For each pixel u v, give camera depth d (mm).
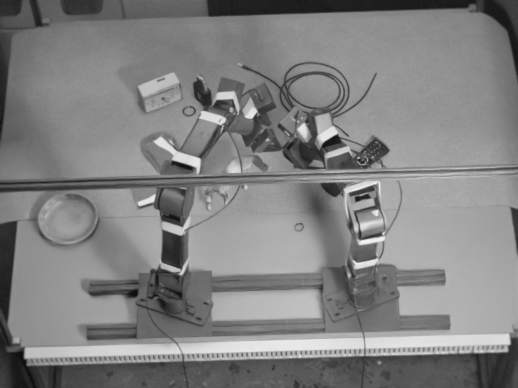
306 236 3510
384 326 3317
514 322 3353
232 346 3343
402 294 3406
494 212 3534
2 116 4491
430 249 3477
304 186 3594
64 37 3907
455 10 3923
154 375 4132
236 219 3546
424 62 3816
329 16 3925
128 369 4146
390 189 3580
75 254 3501
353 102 3745
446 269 3443
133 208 3571
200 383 4112
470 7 3904
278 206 3561
